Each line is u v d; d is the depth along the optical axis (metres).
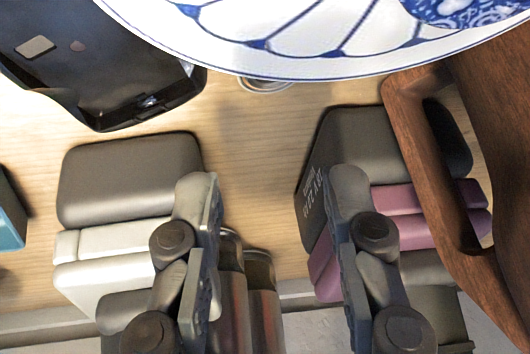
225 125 0.260
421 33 0.100
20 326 0.446
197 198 0.139
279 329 0.360
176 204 0.140
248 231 0.371
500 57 0.150
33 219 0.315
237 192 0.320
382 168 0.230
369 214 0.126
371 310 0.110
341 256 0.119
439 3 0.056
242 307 0.321
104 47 0.182
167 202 0.228
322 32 0.093
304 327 0.448
